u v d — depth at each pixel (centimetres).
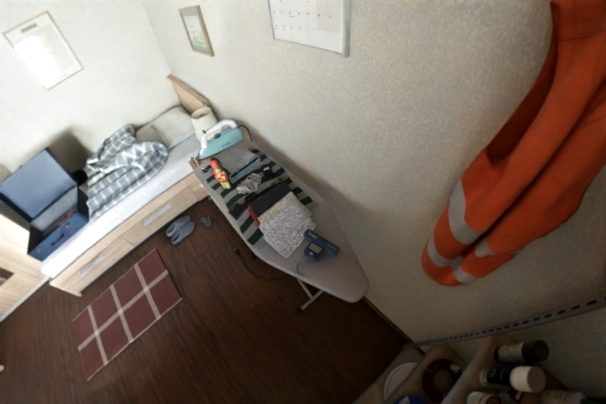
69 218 129.8
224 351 135.3
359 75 48.3
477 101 31.7
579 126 16.6
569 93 15.2
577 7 11.2
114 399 111.7
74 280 145.9
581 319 31.7
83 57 138.0
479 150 36.8
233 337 140.7
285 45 59.5
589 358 32.3
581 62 13.2
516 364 44.1
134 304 154.1
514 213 28.7
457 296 67.4
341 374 124.1
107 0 122.5
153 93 209.4
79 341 133.6
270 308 151.4
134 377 122.3
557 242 31.4
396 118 48.5
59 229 126.6
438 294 76.2
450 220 40.1
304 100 70.9
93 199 147.9
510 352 41.1
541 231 25.5
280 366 129.1
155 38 173.6
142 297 157.5
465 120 35.7
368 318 142.9
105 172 164.7
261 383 123.2
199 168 107.8
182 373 126.1
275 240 79.2
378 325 139.6
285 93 76.4
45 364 119.9
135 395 115.0
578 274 29.6
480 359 47.8
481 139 35.3
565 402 30.8
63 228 128.9
